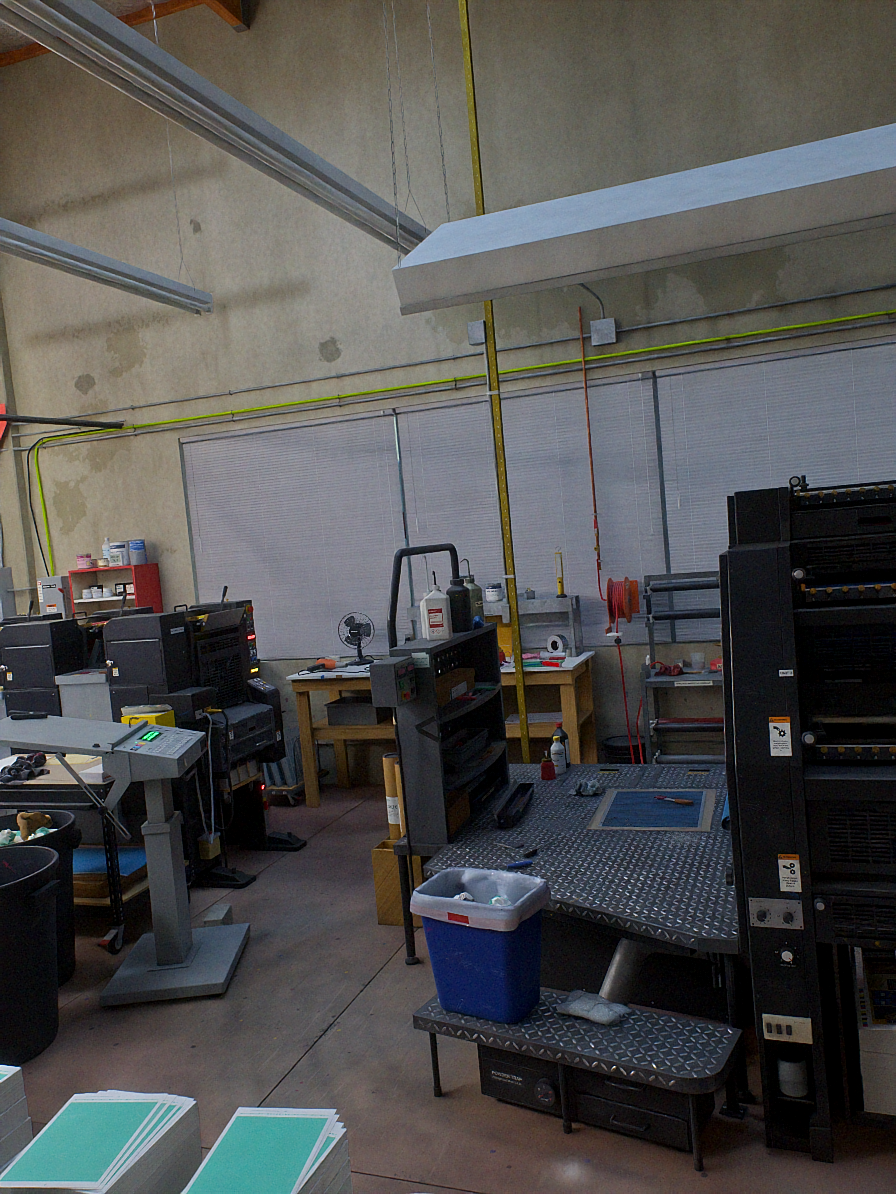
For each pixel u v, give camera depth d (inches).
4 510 314.62
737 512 129.43
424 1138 114.97
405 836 162.95
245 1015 148.95
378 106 262.05
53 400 308.67
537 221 127.30
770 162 121.56
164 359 292.96
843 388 229.54
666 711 249.73
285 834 230.63
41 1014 143.50
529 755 234.37
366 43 261.63
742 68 229.98
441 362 262.39
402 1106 121.67
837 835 103.53
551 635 259.62
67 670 214.15
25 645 212.91
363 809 255.79
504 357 256.15
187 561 296.78
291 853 224.70
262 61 272.70
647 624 242.15
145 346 294.87
